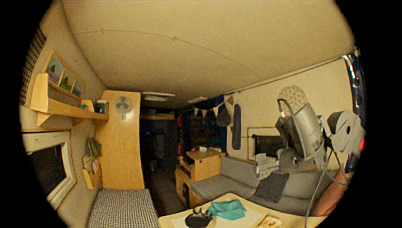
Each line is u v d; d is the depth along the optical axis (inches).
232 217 12.98
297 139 4.36
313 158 2.94
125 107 37.37
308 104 4.03
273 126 34.38
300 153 4.03
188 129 229.22
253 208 14.41
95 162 26.13
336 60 8.37
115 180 32.59
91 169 22.18
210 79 40.00
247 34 16.32
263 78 34.49
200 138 236.21
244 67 29.33
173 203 53.09
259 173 6.66
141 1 9.01
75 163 14.04
